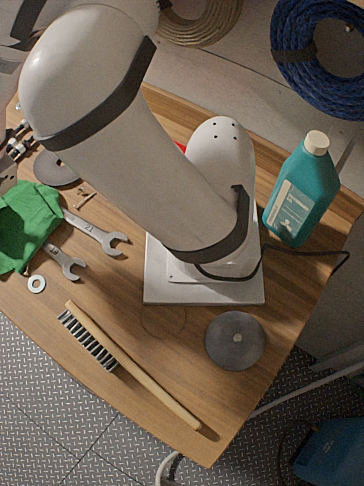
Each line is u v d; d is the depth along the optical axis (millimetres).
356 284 829
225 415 519
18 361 1379
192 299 585
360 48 389
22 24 230
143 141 223
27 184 684
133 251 643
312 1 324
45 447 1221
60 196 696
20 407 1292
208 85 651
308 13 342
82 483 1157
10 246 641
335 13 320
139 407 527
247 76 572
